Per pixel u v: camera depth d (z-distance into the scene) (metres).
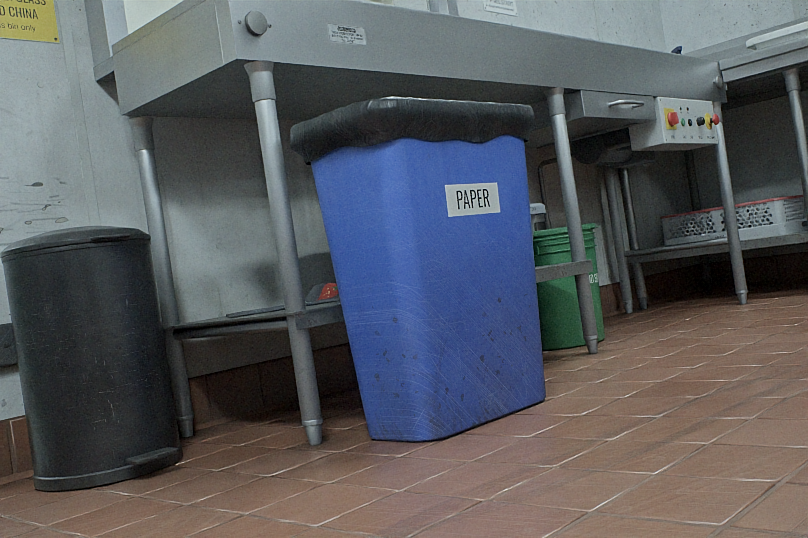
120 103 1.939
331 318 1.714
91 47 2.017
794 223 3.289
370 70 1.871
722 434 1.290
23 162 1.877
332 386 2.421
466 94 2.305
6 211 1.840
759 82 3.457
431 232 1.557
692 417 1.436
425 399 1.537
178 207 2.141
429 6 2.913
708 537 0.877
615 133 3.076
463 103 1.623
